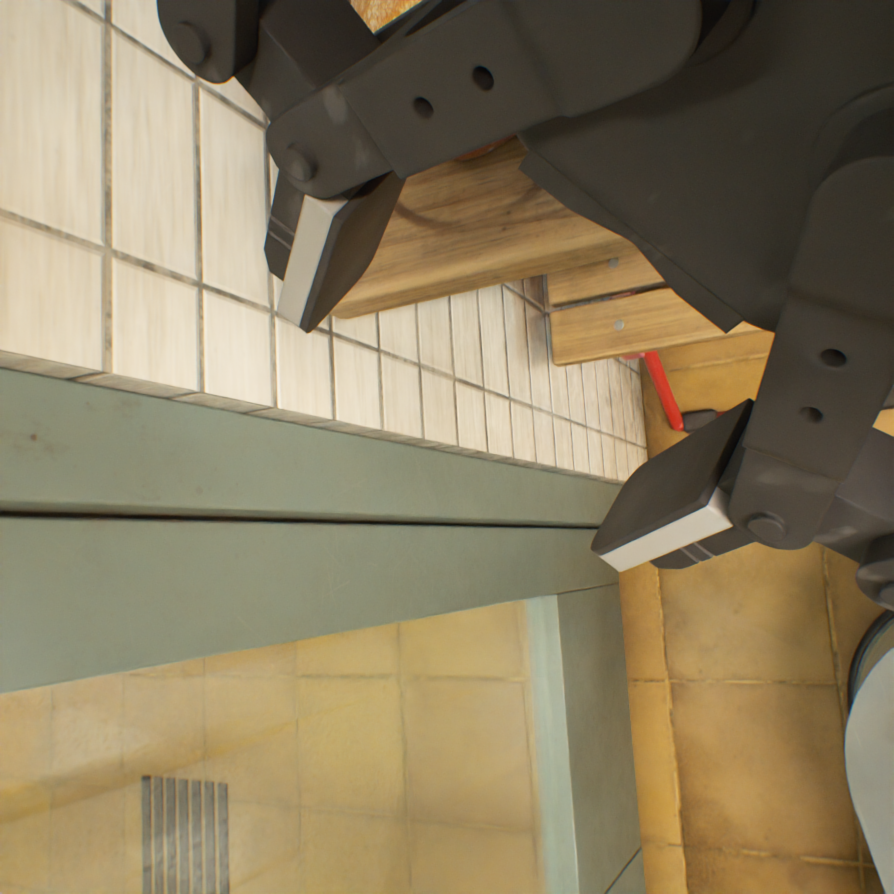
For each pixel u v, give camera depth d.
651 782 1.035
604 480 0.943
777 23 0.066
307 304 0.139
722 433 0.131
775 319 0.088
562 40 0.068
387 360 0.510
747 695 0.991
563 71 0.070
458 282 0.389
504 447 0.658
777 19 0.066
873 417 0.083
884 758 0.660
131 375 0.330
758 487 0.110
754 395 1.019
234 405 0.398
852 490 0.111
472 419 0.611
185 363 0.357
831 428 0.088
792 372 0.085
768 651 0.984
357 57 0.110
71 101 0.319
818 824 0.943
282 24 0.103
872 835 0.659
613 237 0.347
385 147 0.092
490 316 0.663
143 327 0.338
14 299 0.288
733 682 1.000
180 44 0.103
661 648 1.044
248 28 0.100
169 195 0.360
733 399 1.031
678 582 1.042
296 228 0.131
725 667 1.006
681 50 0.063
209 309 0.374
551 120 0.085
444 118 0.084
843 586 0.953
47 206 0.304
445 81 0.080
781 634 0.979
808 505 0.107
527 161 0.092
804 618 0.969
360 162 0.103
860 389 0.082
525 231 0.363
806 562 0.974
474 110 0.081
